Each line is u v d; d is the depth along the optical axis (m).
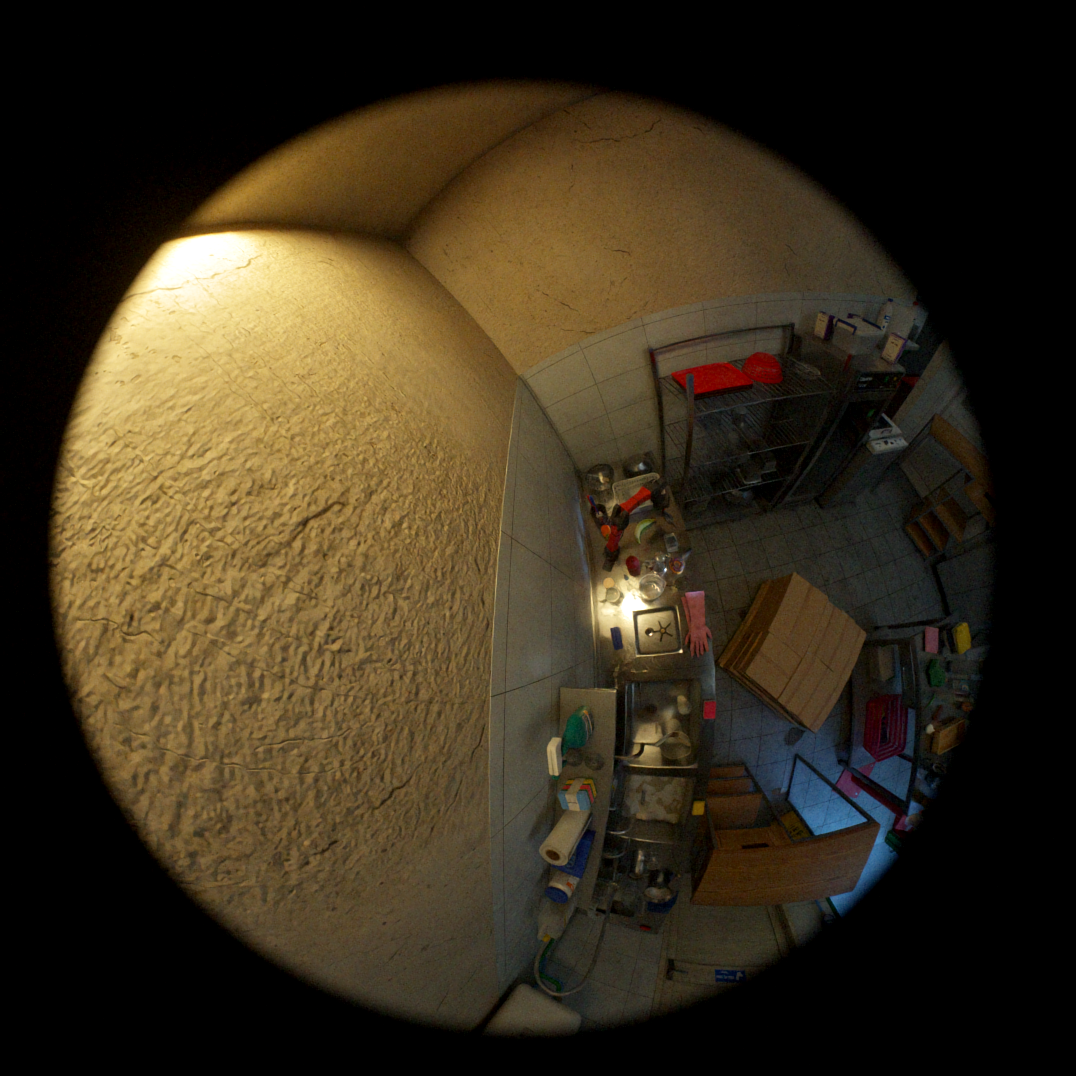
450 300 0.472
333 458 0.192
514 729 0.384
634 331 0.621
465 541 0.400
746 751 0.653
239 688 0.059
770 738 0.567
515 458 0.667
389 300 0.230
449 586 0.344
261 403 0.088
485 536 0.458
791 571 0.904
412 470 0.312
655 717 0.964
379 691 0.196
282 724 0.083
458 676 0.312
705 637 0.786
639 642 1.033
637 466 1.277
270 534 0.121
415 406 0.325
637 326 0.590
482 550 0.440
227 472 0.070
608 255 0.284
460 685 0.310
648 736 0.930
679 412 1.021
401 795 0.149
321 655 0.150
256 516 0.107
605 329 0.651
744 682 0.821
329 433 0.183
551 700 0.553
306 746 0.093
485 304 0.560
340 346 0.167
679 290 0.334
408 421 0.309
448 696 0.283
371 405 0.240
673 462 1.468
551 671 0.589
